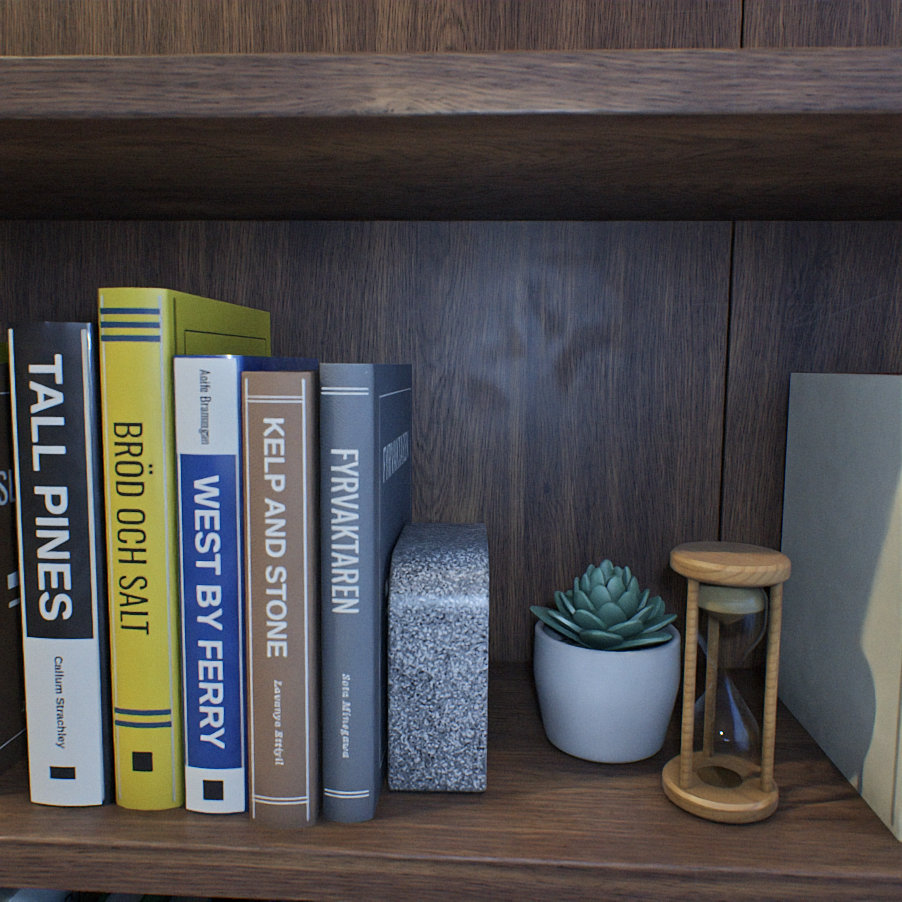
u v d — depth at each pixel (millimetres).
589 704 426
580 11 541
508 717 494
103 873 363
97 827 373
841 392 438
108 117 329
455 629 394
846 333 553
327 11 550
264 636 364
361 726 374
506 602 586
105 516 383
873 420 400
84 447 372
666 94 315
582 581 455
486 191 462
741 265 552
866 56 310
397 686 398
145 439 369
